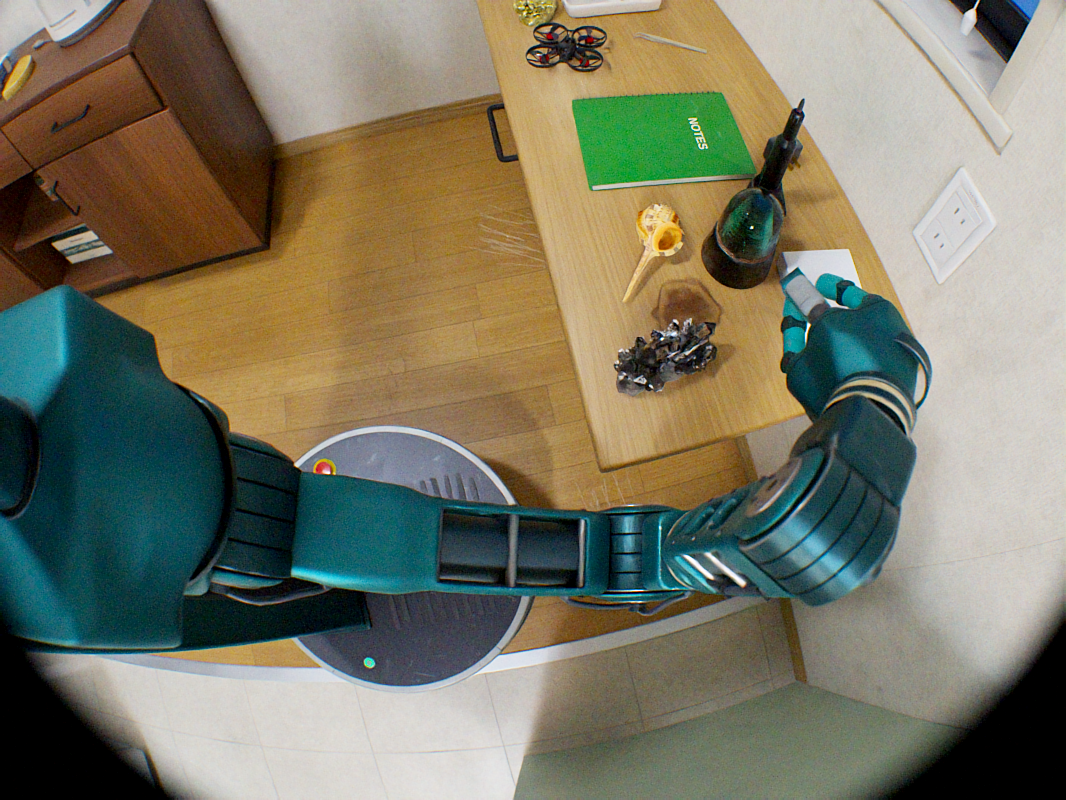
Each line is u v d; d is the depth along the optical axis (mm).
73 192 1042
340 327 1423
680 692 961
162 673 957
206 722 901
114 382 234
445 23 1441
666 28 820
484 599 882
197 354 1402
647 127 699
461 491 978
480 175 1633
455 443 1024
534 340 1383
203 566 240
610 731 926
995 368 421
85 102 853
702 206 651
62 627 147
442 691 989
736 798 484
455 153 1680
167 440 233
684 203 654
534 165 691
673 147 681
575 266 621
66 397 203
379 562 349
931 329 527
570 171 684
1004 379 407
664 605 400
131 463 212
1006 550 384
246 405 1328
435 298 1450
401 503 374
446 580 421
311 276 1501
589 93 749
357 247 1538
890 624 608
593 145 687
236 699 947
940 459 521
